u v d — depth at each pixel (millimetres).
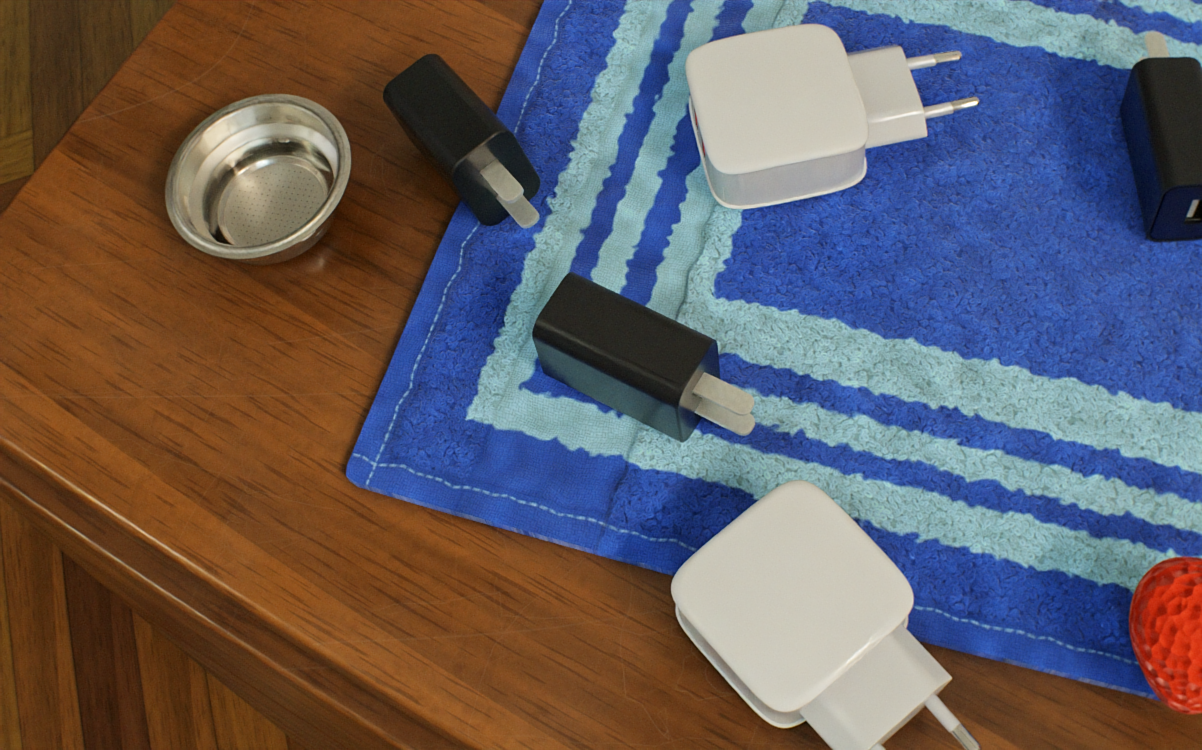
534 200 474
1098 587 399
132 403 463
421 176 488
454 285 463
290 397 458
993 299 441
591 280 459
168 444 455
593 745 401
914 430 426
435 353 454
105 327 476
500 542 430
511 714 407
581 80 492
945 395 429
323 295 472
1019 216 452
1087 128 463
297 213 486
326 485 443
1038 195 455
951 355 435
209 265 482
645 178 473
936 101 474
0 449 478
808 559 386
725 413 423
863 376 435
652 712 403
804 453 427
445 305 461
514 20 512
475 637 418
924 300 443
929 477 419
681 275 456
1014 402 426
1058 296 439
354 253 478
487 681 412
